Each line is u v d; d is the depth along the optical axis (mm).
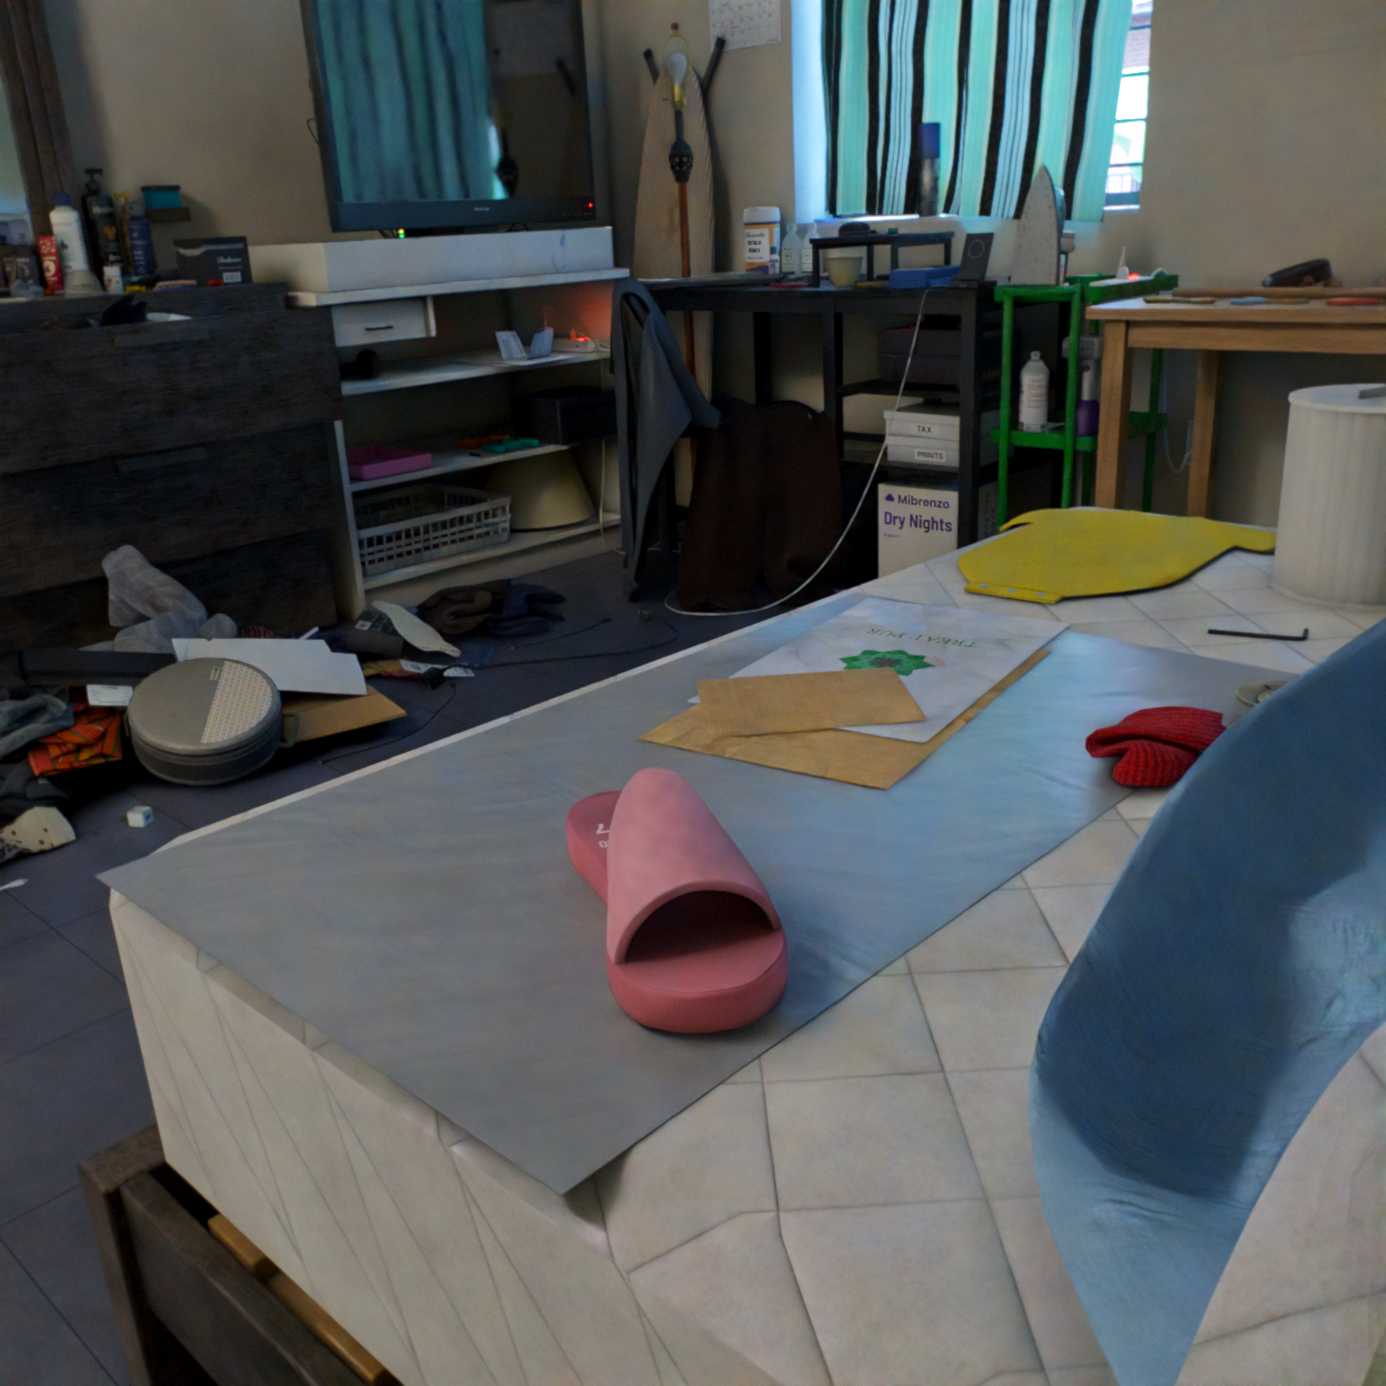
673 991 638
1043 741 984
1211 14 3045
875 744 991
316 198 3725
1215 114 3099
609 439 3977
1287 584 1312
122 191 3342
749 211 3932
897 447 3409
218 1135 836
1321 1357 365
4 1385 1187
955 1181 546
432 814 913
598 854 781
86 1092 1593
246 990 749
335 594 3523
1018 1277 496
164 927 820
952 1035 643
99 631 2962
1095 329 3335
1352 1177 409
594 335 3986
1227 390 3257
